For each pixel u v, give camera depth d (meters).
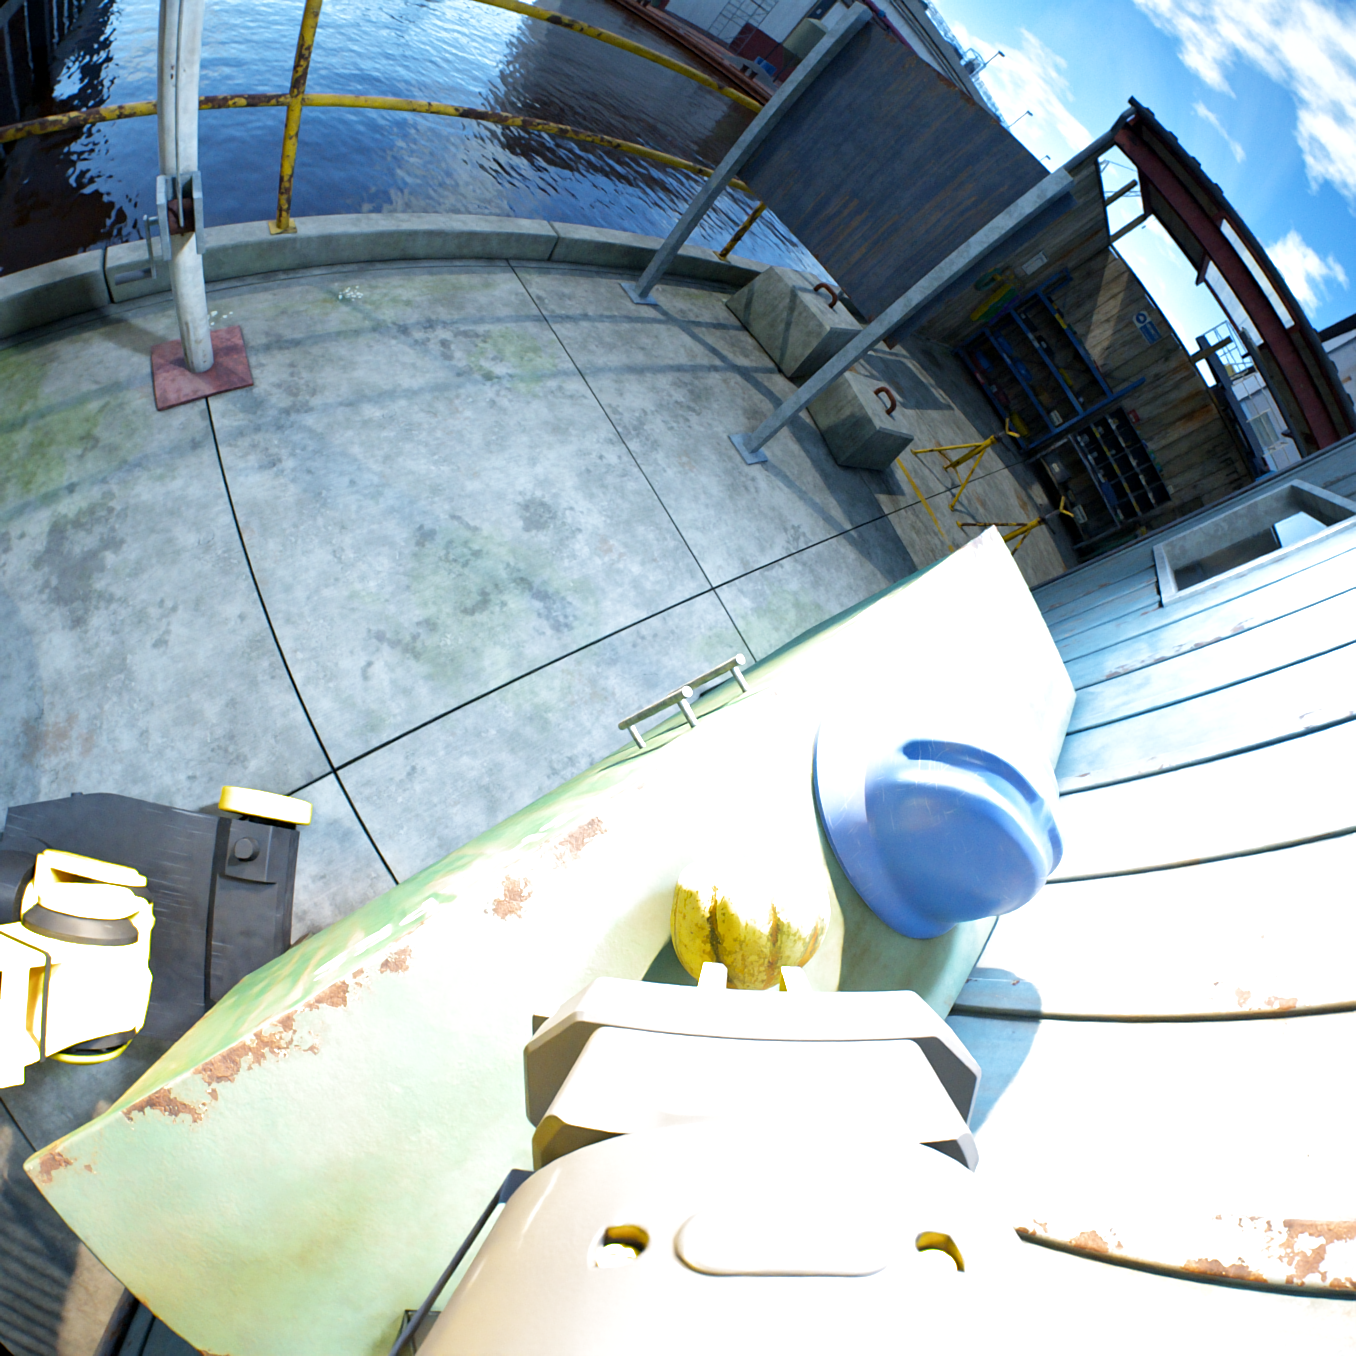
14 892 0.372
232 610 0.981
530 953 0.266
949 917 0.398
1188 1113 0.195
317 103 0.783
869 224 1.445
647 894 0.316
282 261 1.193
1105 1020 0.316
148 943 0.498
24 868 0.407
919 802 0.379
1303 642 0.501
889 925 0.419
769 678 0.640
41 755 0.625
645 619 1.674
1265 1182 0.117
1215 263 2.085
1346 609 0.461
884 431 2.478
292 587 1.083
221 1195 0.124
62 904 0.285
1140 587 1.195
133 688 0.798
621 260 2.188
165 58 0.280
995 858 0.353
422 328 1.500
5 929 0.221
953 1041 0.104
